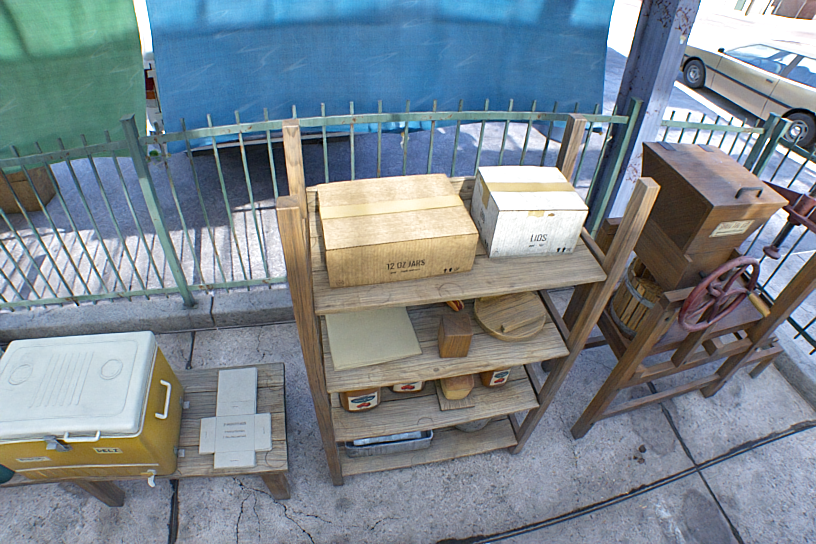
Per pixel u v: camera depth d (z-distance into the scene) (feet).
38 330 7.235
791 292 5.295
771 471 5.969
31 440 3.655
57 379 4.029
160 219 6.489
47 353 4.266
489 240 3.841
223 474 4.720
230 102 6.508
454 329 4.277
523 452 6.477
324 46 6.364
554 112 6.656
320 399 4.219
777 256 5.574
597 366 7.761
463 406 5.289
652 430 6.688
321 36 6.270
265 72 6.464
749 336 6.098
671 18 5.777
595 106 6.726
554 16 6.630
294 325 8.271
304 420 6.785
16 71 5.396
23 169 5.376
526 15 6.581
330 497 5.842
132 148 5.592
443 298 3.536
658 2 5.962
